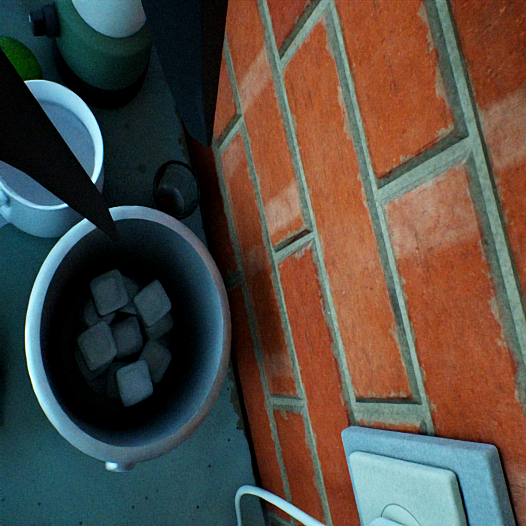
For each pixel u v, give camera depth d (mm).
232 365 508
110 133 471
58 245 303
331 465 350
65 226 390
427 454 238
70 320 417
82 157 437
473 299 212
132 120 484
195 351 394
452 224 216
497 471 208
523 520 207
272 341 408
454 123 206
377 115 248
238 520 462
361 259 280
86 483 409
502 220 195
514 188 186
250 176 395
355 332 297
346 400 321
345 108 271
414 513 241
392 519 258
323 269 323
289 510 343
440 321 232
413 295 246
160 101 503
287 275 364
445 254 222
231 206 441
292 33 308
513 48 178
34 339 286
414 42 218
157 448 310
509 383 202
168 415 362
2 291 402
